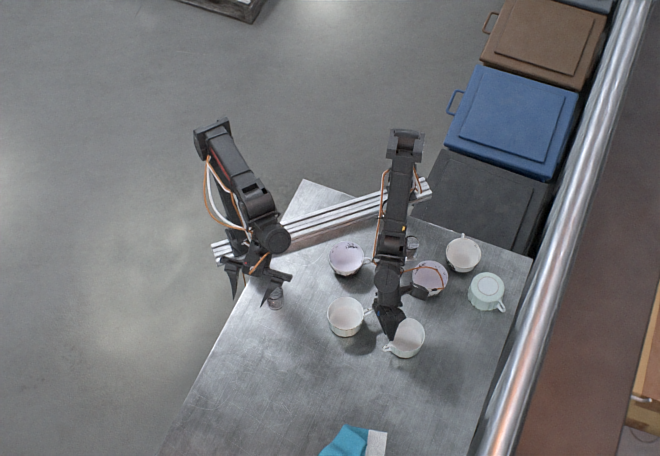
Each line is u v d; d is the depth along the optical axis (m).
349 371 2.198
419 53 3.983
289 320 2.273
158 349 3.196
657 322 1.560
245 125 3.756
